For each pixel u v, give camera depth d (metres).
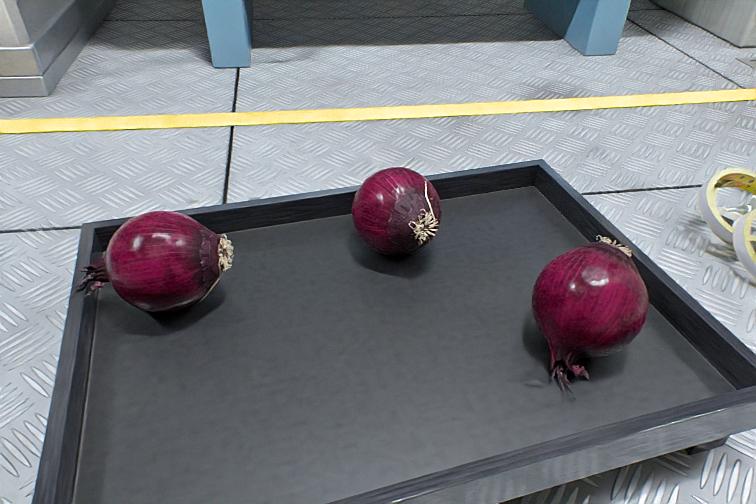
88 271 0.407
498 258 0.483
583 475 0.336
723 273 0.550
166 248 0.377
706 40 1.101
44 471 0.297
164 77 0.897
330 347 0.399
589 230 0.503
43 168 0.670
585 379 0.383
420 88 0.892
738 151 0.748
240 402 0.361
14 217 0.592
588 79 0.937
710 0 1.124
